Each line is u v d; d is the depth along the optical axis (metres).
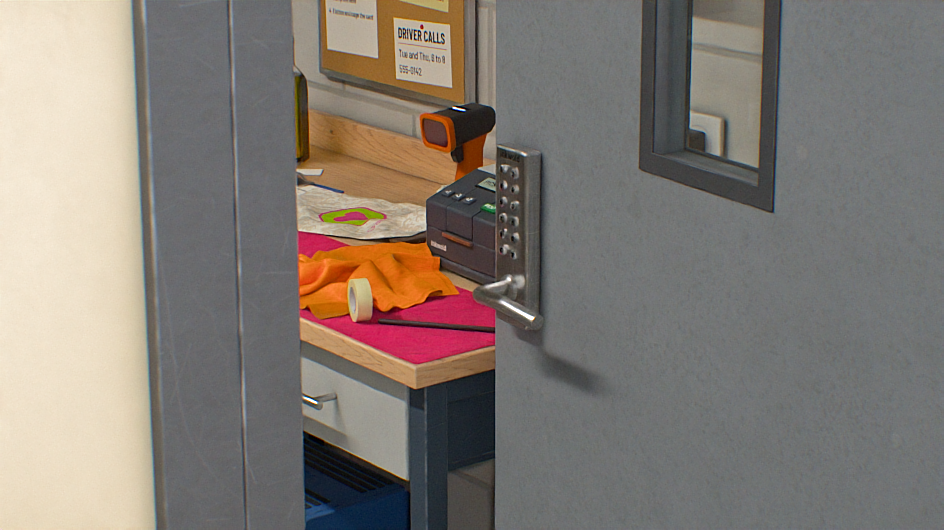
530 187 2.401
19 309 0.947
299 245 3.082
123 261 0.975
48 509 0.978
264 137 0.994
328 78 3.679
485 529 3.544
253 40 0.978
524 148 2.412
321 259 2.987
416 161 3.482
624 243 2.289
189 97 0.964
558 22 2.332
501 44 2.437
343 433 2.760
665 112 2.221
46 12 0.923
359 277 2.838
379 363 2.614
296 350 1.033
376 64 3.526
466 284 2.894
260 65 0.984
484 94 3.341
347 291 2.747
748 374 2.140
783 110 2.032
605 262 2.325
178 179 0.969
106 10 0.941
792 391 2.084
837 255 1.997
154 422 0.998
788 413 2.095
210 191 0.982
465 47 3.329
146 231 0.971
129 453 1.000
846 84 1.951
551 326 2.437
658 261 2.241
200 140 0.972
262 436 1.031
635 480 2.339
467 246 2.891
